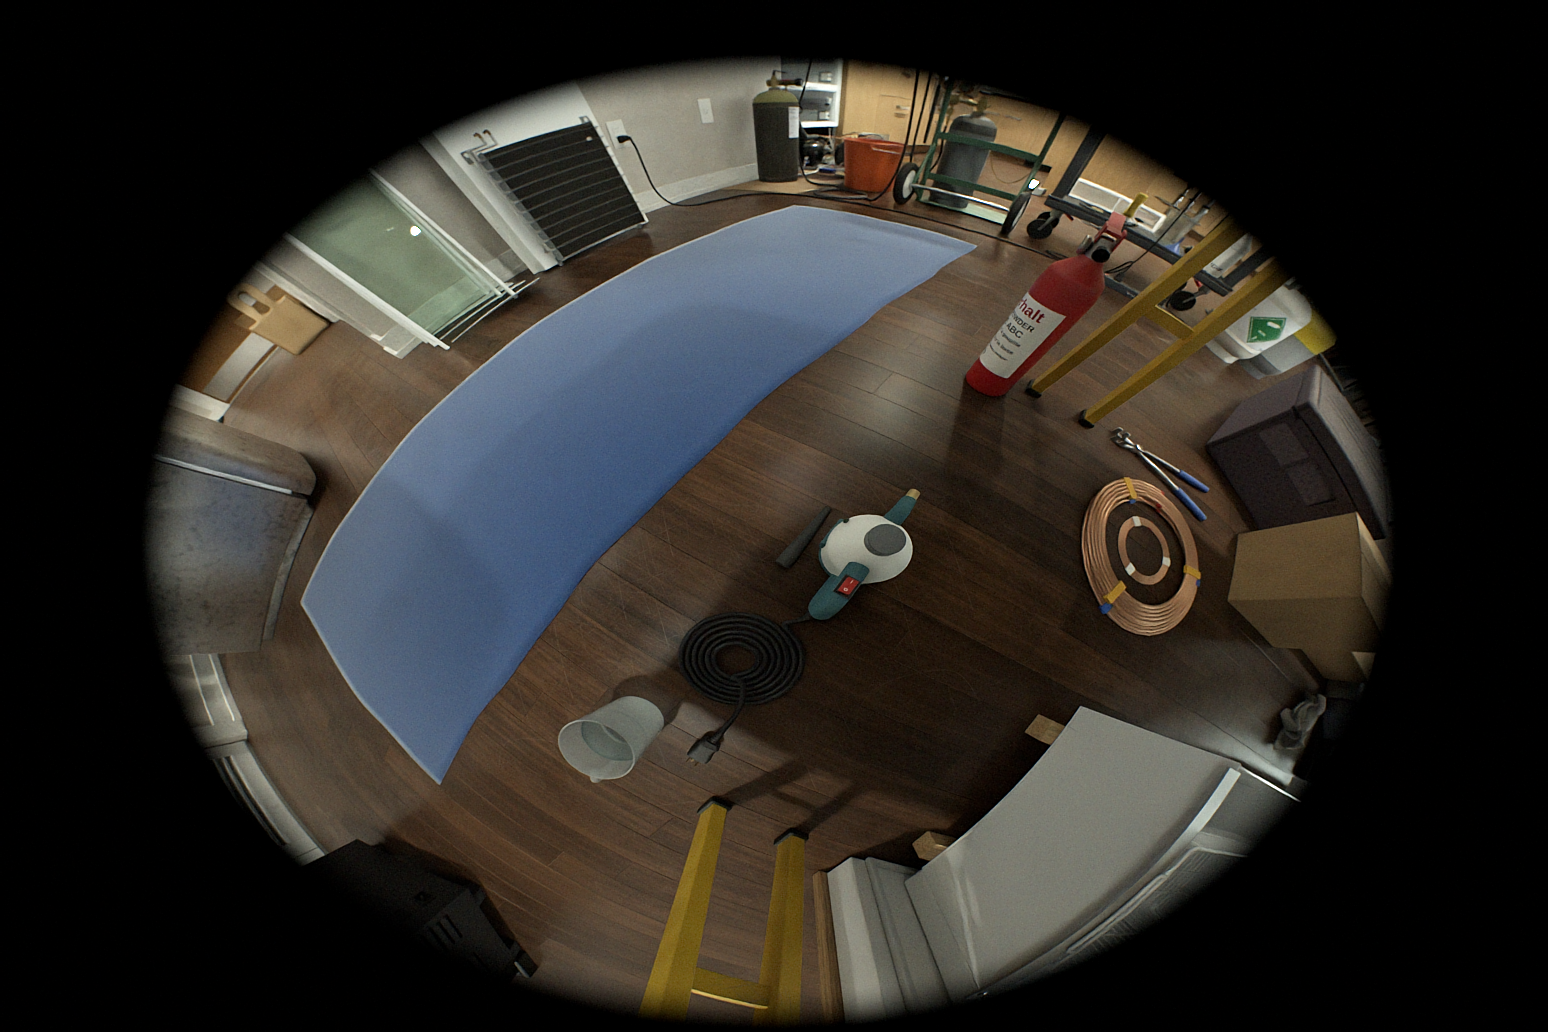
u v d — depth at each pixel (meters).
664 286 0.559
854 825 0.313
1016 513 0.408
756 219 0.663
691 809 0.326
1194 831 0.084
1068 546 0.394
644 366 0.490
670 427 0.454
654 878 0.290
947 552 0.399
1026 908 0.125
